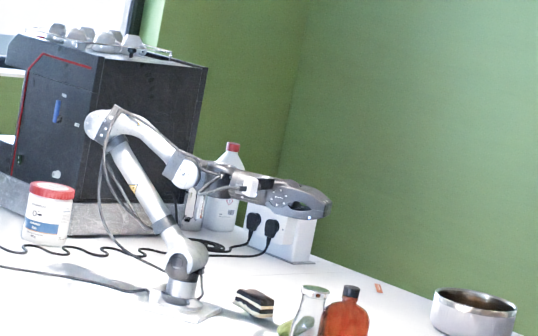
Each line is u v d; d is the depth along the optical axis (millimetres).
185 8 7091
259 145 7812
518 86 6845
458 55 7103
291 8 7731
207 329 2995
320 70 7756
